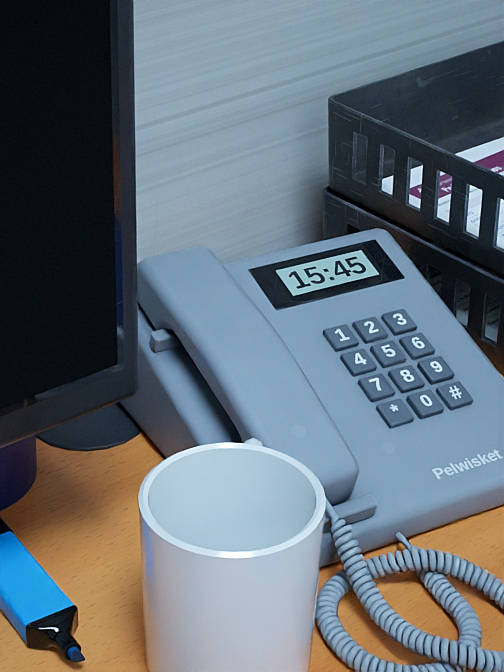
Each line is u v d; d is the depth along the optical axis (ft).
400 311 2.826
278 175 3.381
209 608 2.060
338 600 2.371
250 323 2.565
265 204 3.393
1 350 2.051
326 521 2.412
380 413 2.640
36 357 2.097
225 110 3.182
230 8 3.069
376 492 2.517
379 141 3.029
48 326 2.086
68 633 2.263
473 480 2.574
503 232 3.024
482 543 2.538
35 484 2.644
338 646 2.270
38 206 1.983
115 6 1.924
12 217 1.964
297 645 2.160
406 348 2.763
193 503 2.257
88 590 2.407
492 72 3.450
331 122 3.122
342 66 3.373
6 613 2.330
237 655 2.106
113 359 2.193
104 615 2.357
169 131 3.098
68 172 1.990
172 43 3.003
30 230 1.992
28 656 2.273
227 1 3.056
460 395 2.697
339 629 2.293
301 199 3.470
